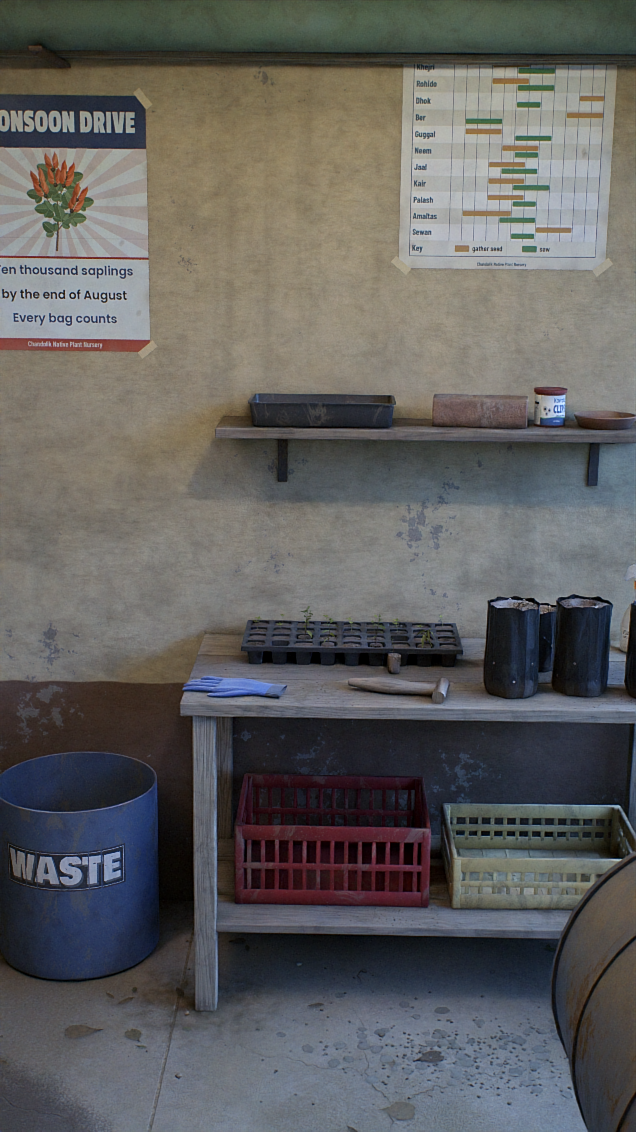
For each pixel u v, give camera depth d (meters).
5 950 3.473
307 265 3.420
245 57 3.180
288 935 3.636
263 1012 3.278
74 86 3.335
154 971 3.453
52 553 3.601
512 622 3.095
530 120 3.330
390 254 3.410
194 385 3.494
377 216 3.390
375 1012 3.283
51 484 3.559
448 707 3.080
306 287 3.432
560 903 3.306
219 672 3.308
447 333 3.451
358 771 3.722
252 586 3.611
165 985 3.390
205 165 3.371
